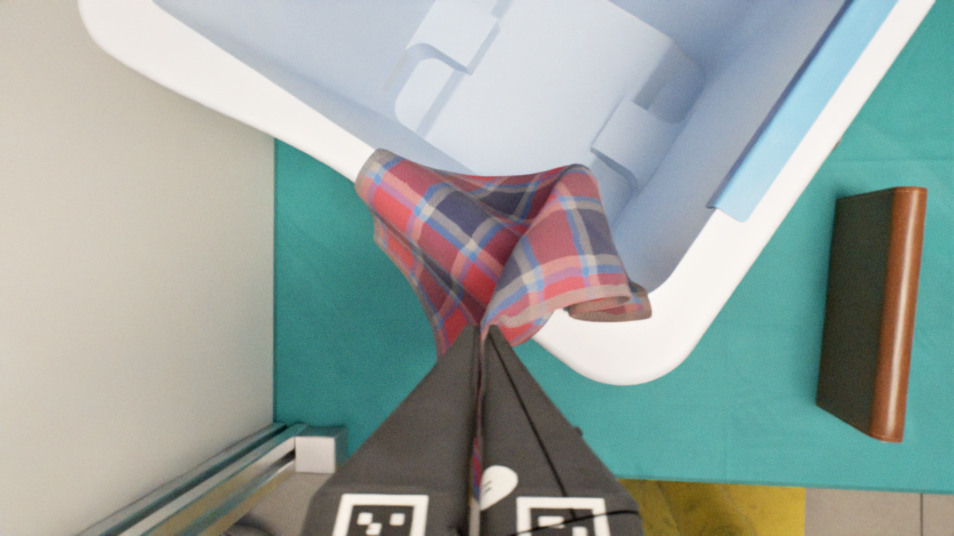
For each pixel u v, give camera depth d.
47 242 0.353
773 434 0.569
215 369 0.526
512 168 0.581
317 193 0.626
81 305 0.378
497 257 0.257
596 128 0.571
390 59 0.553
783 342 0.568
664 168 0.490
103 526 0.387
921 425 0.553
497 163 0.583
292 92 0.286
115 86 0.406
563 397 0.594
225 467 0.515
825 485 0.564
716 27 0.498
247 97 0.277
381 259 0.617
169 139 0.463
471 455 0.153
